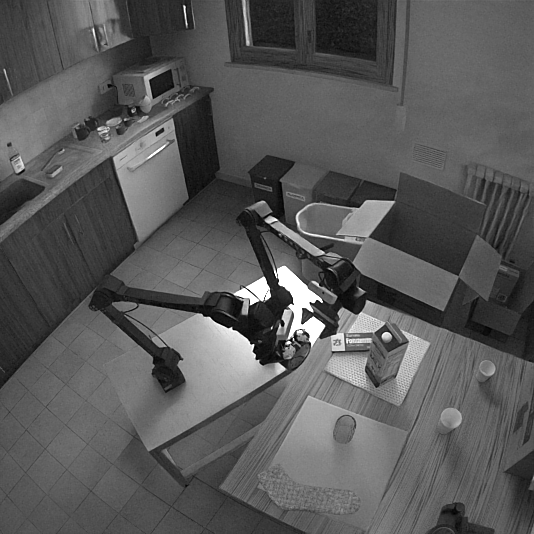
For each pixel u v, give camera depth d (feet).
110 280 4.005
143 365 5.410
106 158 7.653
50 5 5.737
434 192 5.793
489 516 3.059
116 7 7.082
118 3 7.068
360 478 3.605
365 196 8.703
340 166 9.438
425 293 5.166
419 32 6.251
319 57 7.735
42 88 7.482
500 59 5.695
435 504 3.282
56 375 7.470
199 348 5.566
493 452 3.553
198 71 9.593
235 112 9.955
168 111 8.824
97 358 7.744
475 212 5.506
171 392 5.097
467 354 4.472
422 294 5.174
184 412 4.886
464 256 6.134
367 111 8.072
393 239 6.931
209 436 6.512
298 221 8.077
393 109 7.708
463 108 6.812
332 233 8.831
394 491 3.456
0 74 5.574
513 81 5.821
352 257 7.884
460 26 5.714
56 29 6.143
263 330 3.822
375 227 5.960
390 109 7.746
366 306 5.144
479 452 3.588
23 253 6.736
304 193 9.226
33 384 7.314
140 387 5.165
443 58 6.353
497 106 6.352
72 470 6.036
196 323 5.875
